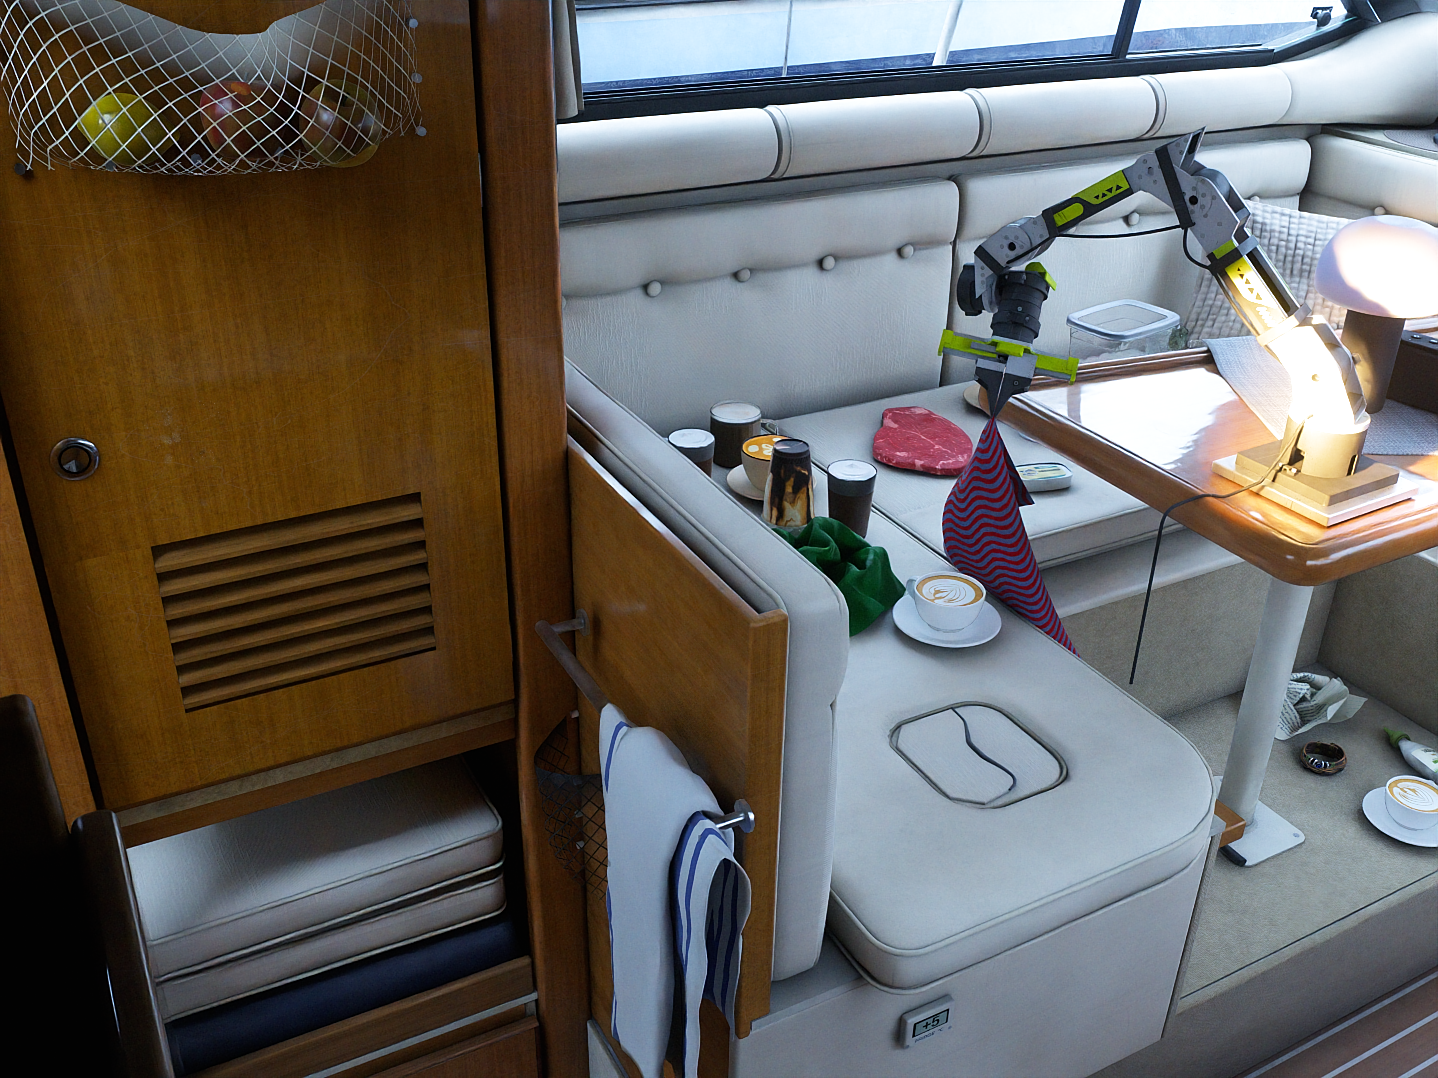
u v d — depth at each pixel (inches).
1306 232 106.21
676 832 45.14
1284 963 75.76
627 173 85.31
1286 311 65.62
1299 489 64.37
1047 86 100.31
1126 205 107.70
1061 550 85.45
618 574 53.70
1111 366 79.90
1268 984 75.93
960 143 96.77
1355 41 114.85
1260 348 82.83
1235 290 64.30
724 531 50.07
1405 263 69.35
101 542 48.11
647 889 46.73
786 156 90.39
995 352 71.08
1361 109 114.80
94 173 42.89
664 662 51.30
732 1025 49.17
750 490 86.99
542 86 48.70
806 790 49.74
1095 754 63.88
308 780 57.50
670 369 93.77
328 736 56.16
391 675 56.36
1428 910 82.43
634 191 87.02
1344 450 64.06
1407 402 76.04
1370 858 83.16
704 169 87.85
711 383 96.01
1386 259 69.66
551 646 54.84
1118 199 65.91
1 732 9.22
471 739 60.71
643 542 50.61
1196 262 64.23
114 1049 8.18
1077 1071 67.40
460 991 66.70
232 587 51.58
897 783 61.59
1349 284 70.95
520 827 69.75
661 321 92.12
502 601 57.43
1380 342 73.05
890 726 66.19
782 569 47.48
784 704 46.20
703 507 51.65
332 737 56.27
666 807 45.38
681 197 92.00
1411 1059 80.50
